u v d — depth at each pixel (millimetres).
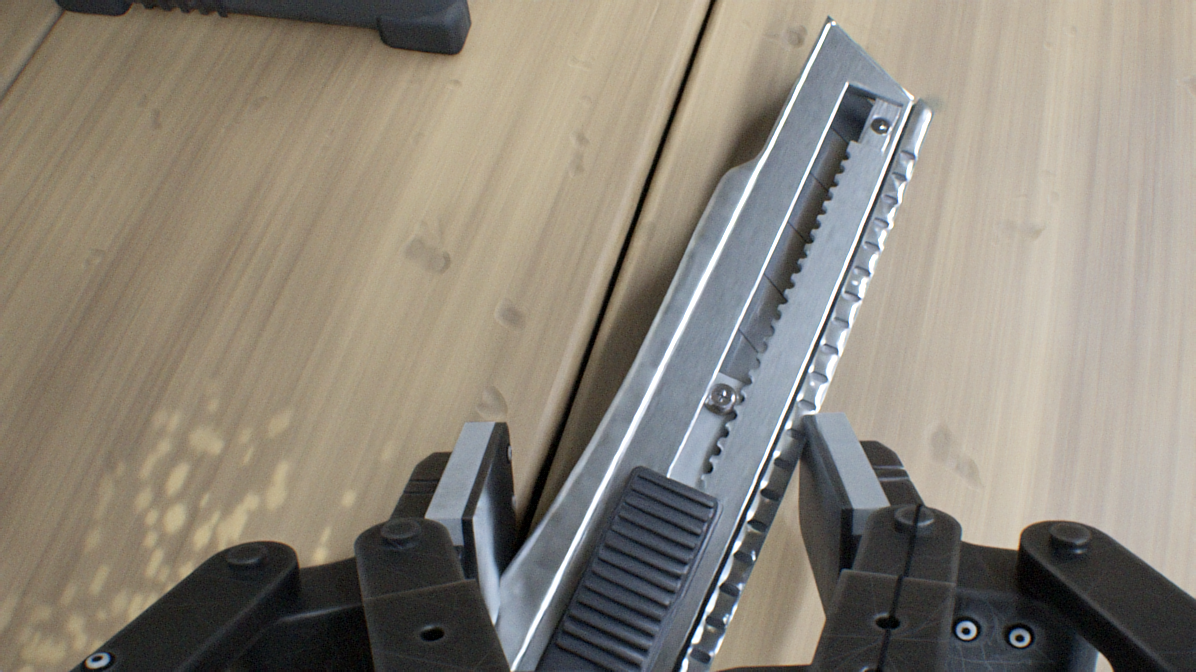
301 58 224
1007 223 205
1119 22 229
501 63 223
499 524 155
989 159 212
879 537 122
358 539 126
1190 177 210
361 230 204
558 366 192
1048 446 184
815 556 154
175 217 206
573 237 203
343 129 215
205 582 116
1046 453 183
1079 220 205
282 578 117
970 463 183
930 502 180
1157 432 185
